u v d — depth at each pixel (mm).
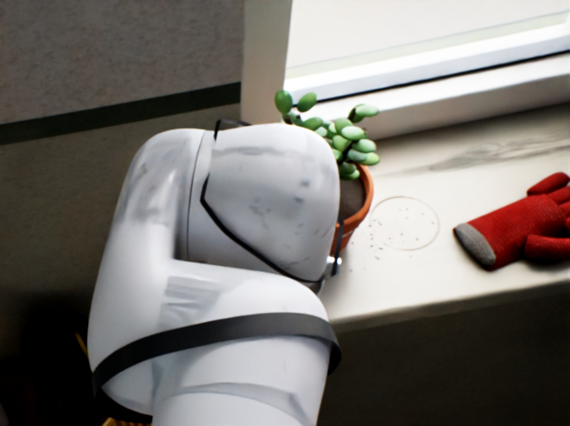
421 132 1063
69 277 959
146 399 449
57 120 766
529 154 1032
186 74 749
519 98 1045
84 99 752
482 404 1430
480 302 946
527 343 1277
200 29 713
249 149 488
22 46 697
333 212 493
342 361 1232
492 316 1195
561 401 1467
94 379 453
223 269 460
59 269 944
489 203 999
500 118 1065
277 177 476
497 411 1462
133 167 505
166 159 496
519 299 955
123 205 485
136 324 440
